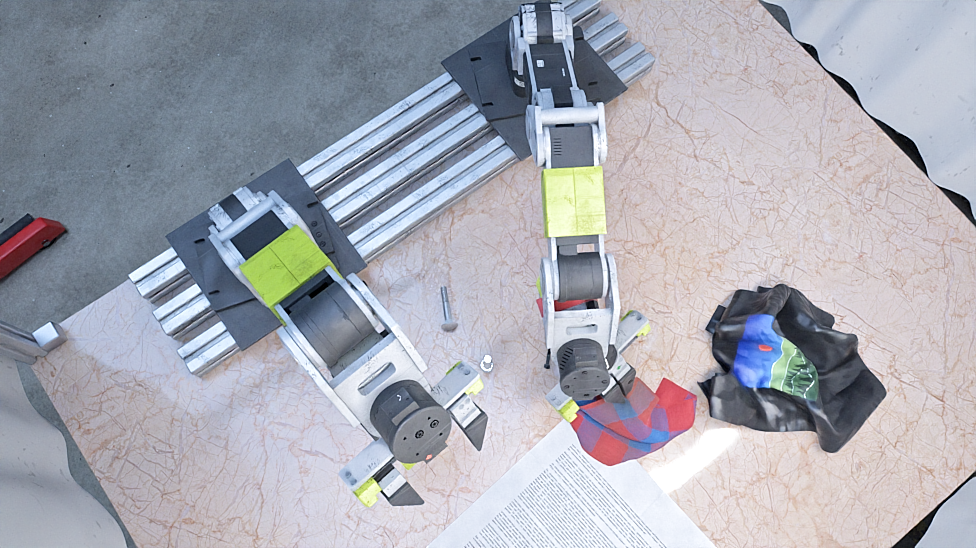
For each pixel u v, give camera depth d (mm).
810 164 1284
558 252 936
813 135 1300
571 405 1024
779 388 1143
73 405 1137
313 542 1092
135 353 1161
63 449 1109
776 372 1164
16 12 2181
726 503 1124
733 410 1124
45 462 1055
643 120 1299
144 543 1085
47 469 1052
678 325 1198
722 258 1232
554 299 931
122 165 2058
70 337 1165
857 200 1268
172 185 2045
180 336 1166
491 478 1124
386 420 684
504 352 1178
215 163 2067
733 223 1250
